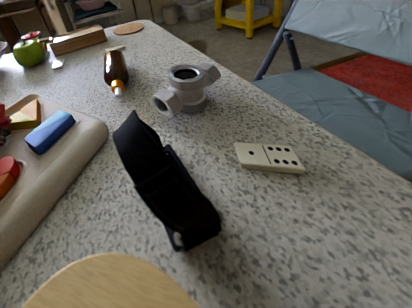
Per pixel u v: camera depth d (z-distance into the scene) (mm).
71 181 200
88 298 92
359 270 117
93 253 149
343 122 449
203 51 1714
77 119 265
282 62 1349
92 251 150
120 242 152
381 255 120
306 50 1417
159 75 351
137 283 93
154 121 256
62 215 177
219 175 181
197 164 194
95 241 156
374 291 110
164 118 257
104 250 149
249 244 136
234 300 117
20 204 177
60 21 1788
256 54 1503
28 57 486
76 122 262
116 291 92
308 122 210
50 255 153
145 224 159
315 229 136
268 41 1642
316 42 1483
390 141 393
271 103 243
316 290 114
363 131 422
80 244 156
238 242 138
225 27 2089
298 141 194
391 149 380
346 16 467
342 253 124
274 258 128
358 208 141
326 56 1310
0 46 585
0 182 189
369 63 1171
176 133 232
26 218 170
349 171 163
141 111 278
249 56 1498
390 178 153
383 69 1106
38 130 246
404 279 111
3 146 257
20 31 2393
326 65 1228
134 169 113
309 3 547
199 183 178
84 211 177
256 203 156
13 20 2330
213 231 121
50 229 169
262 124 219
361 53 1262
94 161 221
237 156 190
